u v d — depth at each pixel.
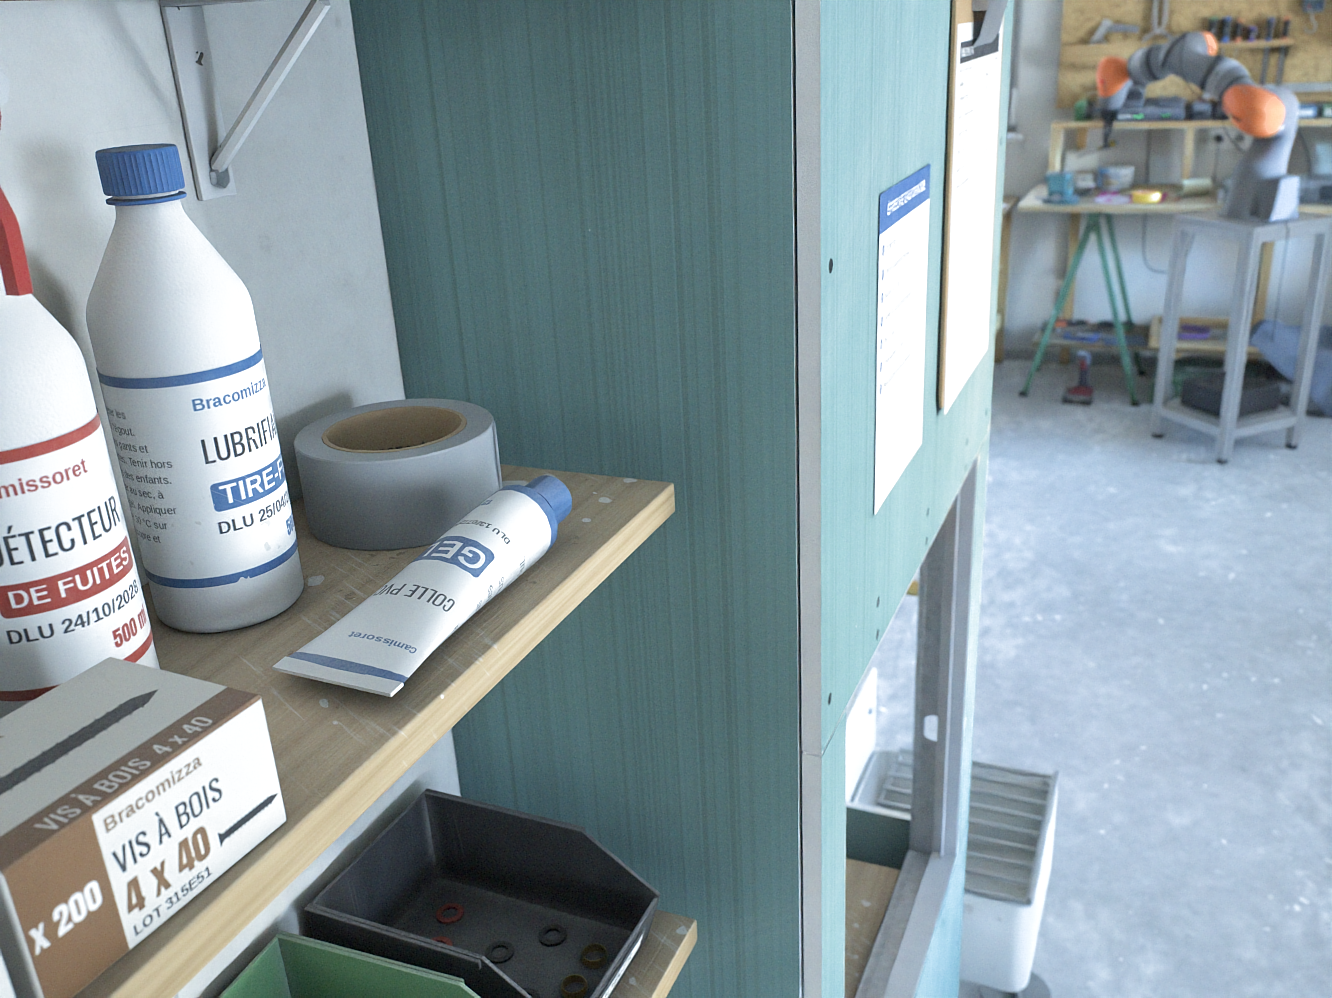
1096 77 5.271
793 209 0.621
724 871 0.809
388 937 0.686
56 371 0.413
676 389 0.686
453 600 0.505
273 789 0.393
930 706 1.376
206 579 0.517
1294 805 2.634
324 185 0.675
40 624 0.428
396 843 0.786
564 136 0.655
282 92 0.636
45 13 0.503
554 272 0.689
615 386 0.702
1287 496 4.200
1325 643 3.264
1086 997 2.164
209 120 0.586
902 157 0.770
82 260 0.533
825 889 0.793
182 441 0.493
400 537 0.603
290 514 0.546
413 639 0.483
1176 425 4.933
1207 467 4.490
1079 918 2.349
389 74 0.684
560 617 0.560
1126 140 5.360
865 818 1.517
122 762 0.350
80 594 0.433
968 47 0.913
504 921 0.793
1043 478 4.475
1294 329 4.989
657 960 0.758
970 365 1.077
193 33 0.571
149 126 0.559
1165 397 4.740
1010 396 5.403
